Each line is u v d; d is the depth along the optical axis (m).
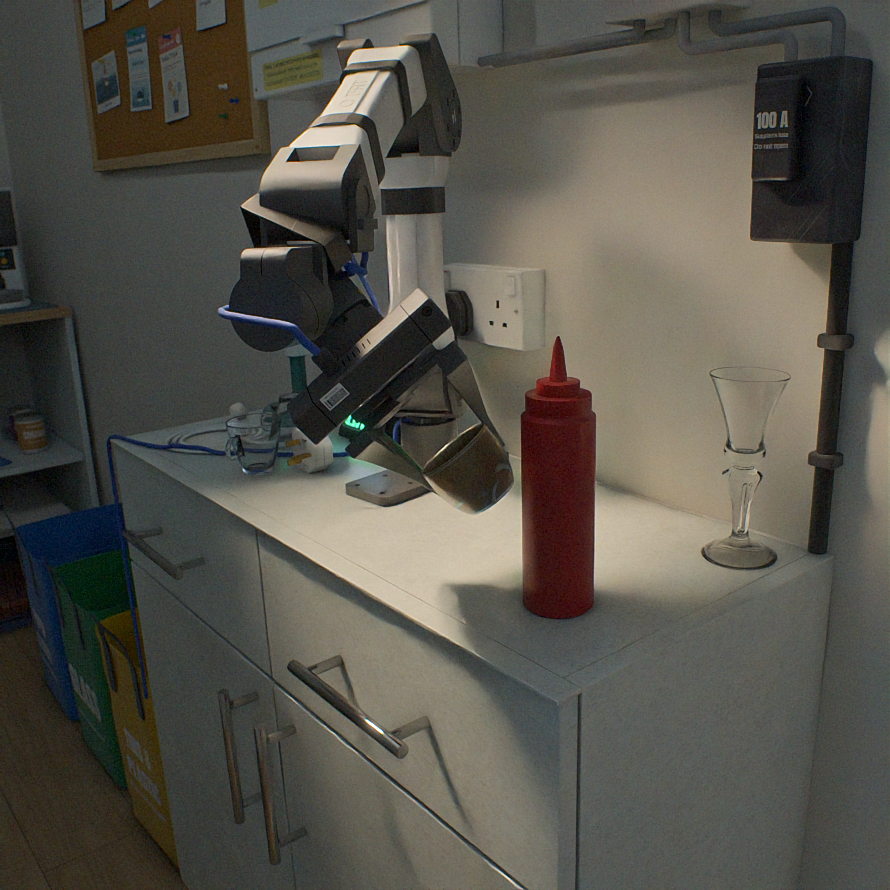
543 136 0.940
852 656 0.777
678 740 0.673
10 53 2.411
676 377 0.869
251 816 1.090
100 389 2.346
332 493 0.973
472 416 1.131
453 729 0.683
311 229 0.655
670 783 0.679
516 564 0.778
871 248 0.693
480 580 0.750
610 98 0.861
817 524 0.759
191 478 1.040
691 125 0.797
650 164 0.841
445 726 0.691
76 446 2.507
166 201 1.756
